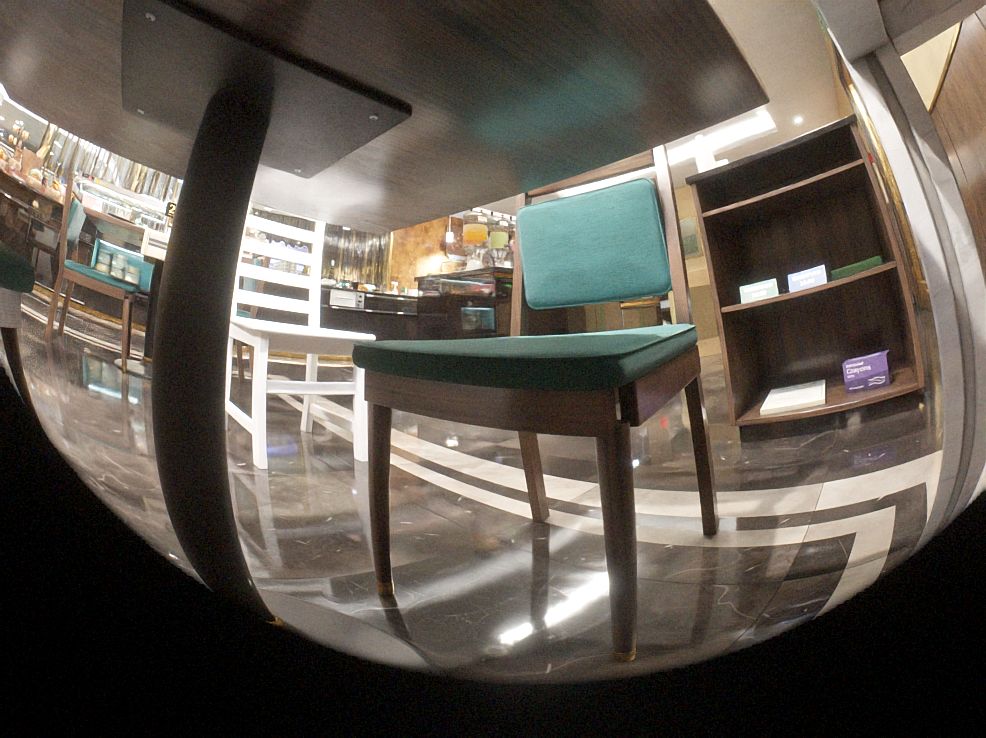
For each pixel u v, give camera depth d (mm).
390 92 389
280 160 506
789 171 1436
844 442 635
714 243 1329
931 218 180
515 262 943
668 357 461
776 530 372
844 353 1085
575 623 225
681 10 312
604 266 811
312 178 587
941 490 74
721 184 1466
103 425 422
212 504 155
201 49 298
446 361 424
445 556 431
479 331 2468
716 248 1327
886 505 274
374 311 4313
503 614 254
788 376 1183
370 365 477
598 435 318
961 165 857
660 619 205
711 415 1278
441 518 598
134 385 902
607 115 453
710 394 1641
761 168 1356
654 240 782
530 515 630
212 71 326
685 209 6207
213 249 292
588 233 856
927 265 171
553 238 894
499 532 546
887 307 1054
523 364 378
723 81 407
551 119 453
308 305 1402
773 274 1418
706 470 507
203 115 394
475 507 671
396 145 491
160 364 210
